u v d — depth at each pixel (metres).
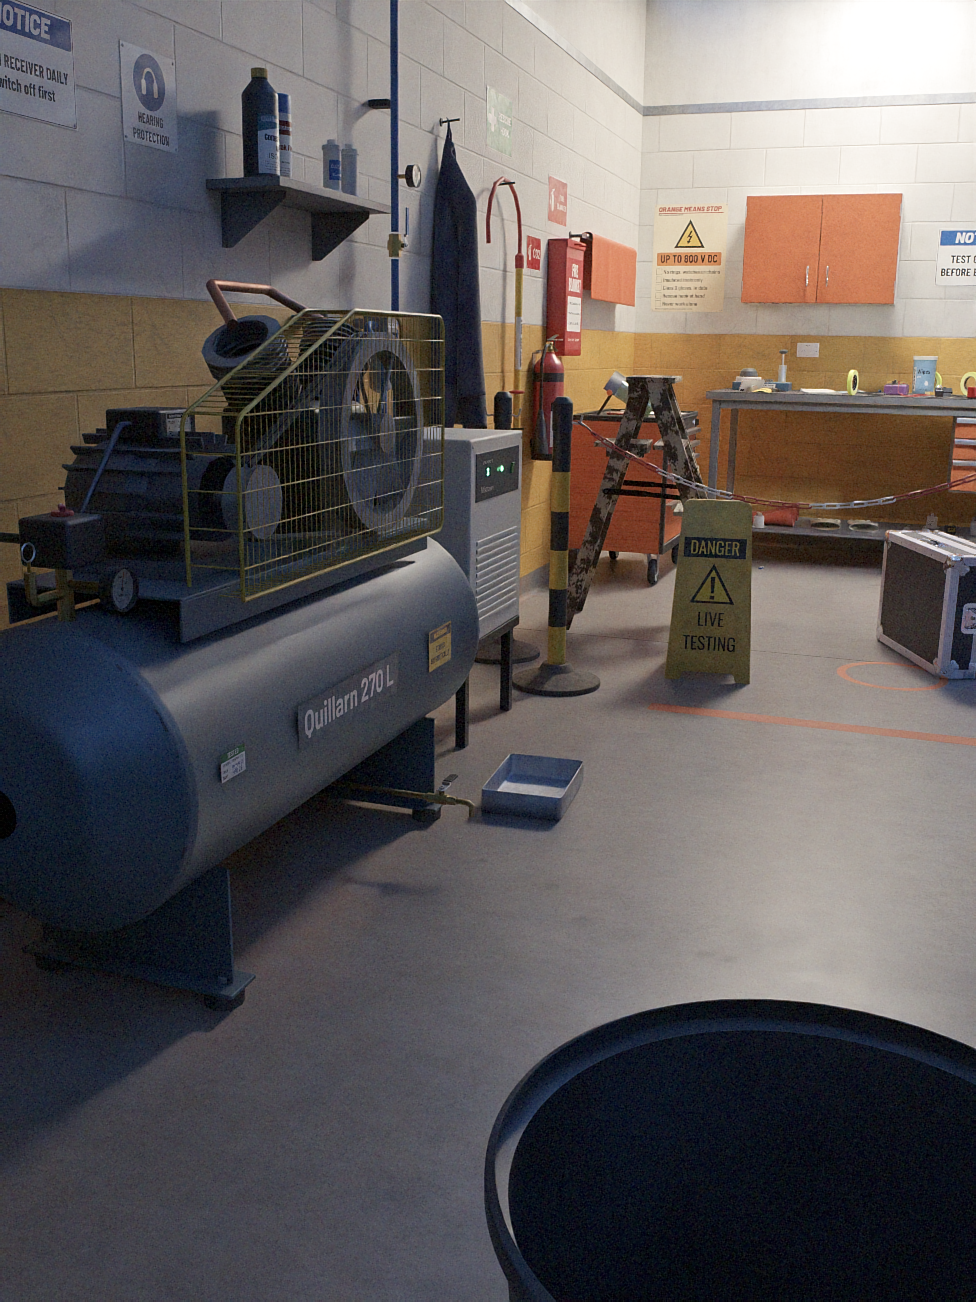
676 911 2.388
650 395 4.499
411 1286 1.412
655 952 2.223
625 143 6.356
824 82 6.296
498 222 4.644
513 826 2.807
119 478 1.963
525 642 4.442
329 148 3.043
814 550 6.800
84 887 1.750
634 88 6.431
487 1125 1.717
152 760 1.727
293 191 2.819
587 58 5.546
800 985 2.110
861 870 2.585
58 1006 2.008
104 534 1.994
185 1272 1.427
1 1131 1.680
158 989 2.069
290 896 2.433
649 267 6.830
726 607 4.048
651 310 6.879
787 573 6.076
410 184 3.530
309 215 3.251
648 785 3.083
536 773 3.129
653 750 3.354
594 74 5.678
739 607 4.039
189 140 2.700
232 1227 1.504
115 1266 1.433
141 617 1.902
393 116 3.508
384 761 2.862
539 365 5.153
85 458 2.016
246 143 2.771
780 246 6.282
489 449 3.270
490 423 4.774
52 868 1.732
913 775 3.175
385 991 2.076
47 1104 1.744
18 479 2.290
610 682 4.036
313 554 2.230
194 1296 1.390
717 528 4.056
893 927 2.327
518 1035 1.947
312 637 2.176
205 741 1.805
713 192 6.617
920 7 6.059
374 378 3.575
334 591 2.346
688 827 2.813
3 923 2.295
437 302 4.057
